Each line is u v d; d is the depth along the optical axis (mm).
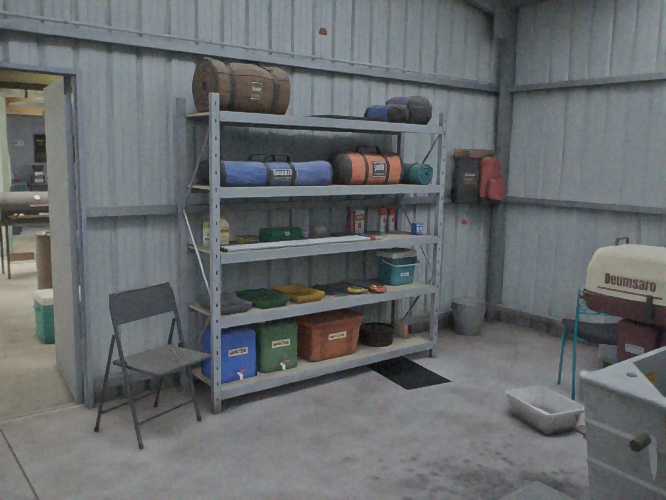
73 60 3664
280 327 4205
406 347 4832
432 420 3824
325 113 4795
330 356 4510
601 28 5200
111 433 3556
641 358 1907
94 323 3912
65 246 3964
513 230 6044
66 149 3712
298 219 4768
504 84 5850
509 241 6094
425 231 5644
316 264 4932
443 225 5791
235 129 4342
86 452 3325
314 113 4733
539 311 5878
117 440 3471
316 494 2957
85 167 3758
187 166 4162
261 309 4055
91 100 3730
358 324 4601
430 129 4685
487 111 5986
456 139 5740
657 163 4919
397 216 5231
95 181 3805
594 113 5303
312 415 3861
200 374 4143
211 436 3544
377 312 5442
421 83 5377
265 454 3344
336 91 4833
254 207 4435
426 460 3314
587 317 5507
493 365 4877
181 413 3851
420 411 3957
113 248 3951
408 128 4545
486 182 5777
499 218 6055
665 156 4867
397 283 4903
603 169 5276
